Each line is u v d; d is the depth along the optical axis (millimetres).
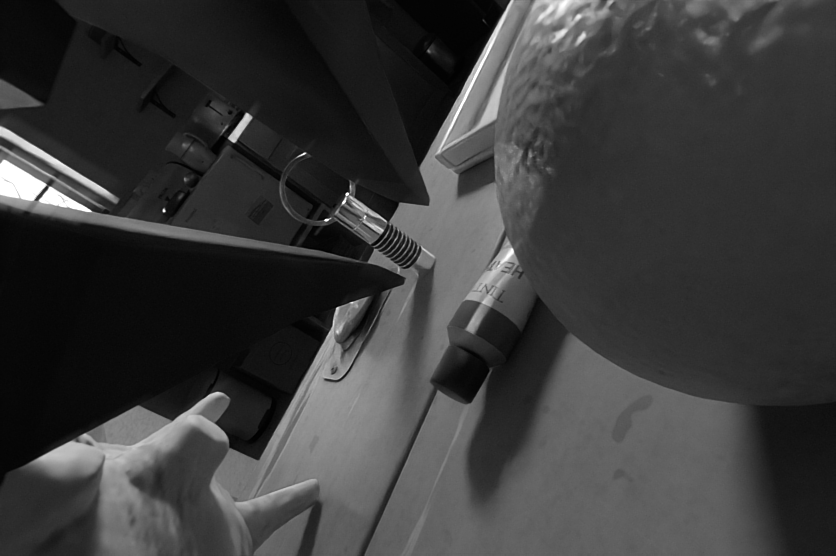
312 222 219
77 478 112
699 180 52
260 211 2531
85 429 53
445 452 157
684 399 108
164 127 2814
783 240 50
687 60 52
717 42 50
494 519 128
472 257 212
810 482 84
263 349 2527
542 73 66
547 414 134
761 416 95
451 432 160
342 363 250
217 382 2505
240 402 2537
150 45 91
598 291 65
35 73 56
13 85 54
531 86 68
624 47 56
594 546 105
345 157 105
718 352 60
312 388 263
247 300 71
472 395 148
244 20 70
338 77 77
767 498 87
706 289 56
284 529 205
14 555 105
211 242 75
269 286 74
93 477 114
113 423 798
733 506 90
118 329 54
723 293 55
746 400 68
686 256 55
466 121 277
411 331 216
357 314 248
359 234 223
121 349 55
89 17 90
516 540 120
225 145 2567
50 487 109
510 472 133
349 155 103
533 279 79
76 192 2798
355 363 240
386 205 2931
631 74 55
